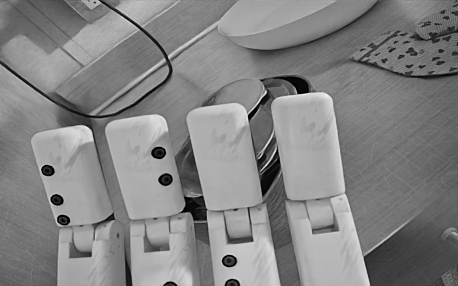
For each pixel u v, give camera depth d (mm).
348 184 296
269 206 255
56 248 324
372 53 406
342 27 494
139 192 86
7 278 242
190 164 319
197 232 284
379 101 347
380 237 247
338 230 84
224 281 80
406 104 325
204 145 83
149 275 83
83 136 87
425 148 279
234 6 664
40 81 747
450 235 300
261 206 91
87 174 87
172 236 87
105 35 752
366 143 318
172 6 751
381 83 365
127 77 794
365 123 336
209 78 604
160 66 800
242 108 83
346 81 399
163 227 90
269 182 280
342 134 342
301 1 636
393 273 305
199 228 271
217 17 800
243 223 88
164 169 85
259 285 79
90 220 88
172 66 755
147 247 89
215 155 83
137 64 787
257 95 318
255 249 83
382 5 483
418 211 245
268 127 287
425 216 249
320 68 447
